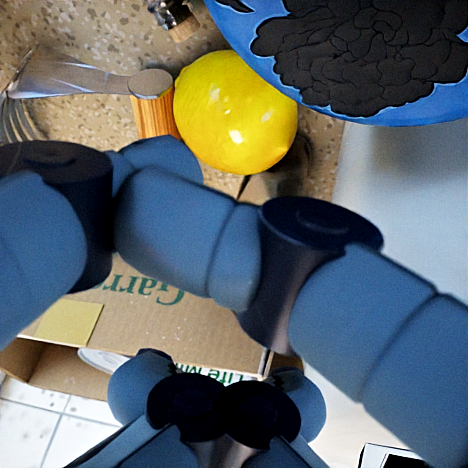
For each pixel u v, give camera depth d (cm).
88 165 5.5
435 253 13.7
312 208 5.6
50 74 24.2
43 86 23.7
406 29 9.8
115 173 5.9
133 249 5.8
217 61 20.4
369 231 5.4
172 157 6.8
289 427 7.5
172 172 5.9
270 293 5.3
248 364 29.0
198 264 5.5
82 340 32.5
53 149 5.6
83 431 50.1
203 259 5.5
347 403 13.8
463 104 11.1
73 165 5.4
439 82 10.8
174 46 23.6
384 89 11.4
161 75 24.2
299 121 26.2
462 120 15.8
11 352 48.8
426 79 10.8
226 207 5.5
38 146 5.7
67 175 5.1
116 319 33.0
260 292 5.5
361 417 13.5
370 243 5.1
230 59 20.3
